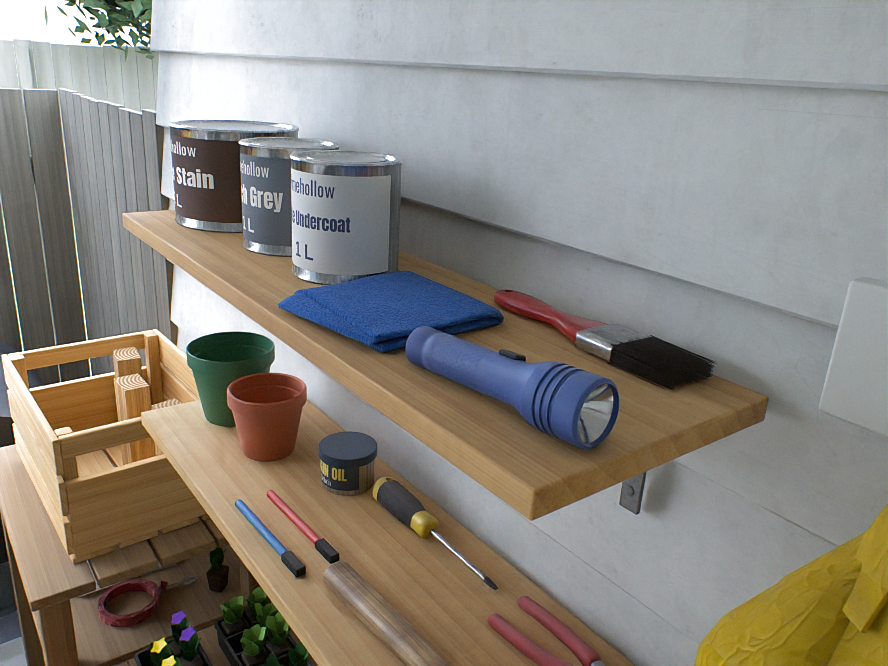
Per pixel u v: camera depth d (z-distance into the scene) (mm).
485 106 737
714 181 542
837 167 473
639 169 594
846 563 407
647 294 615
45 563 1202
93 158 2076
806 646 420
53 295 2483
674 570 627
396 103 859
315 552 797
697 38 528
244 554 795
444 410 469
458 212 778
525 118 693
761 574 565
